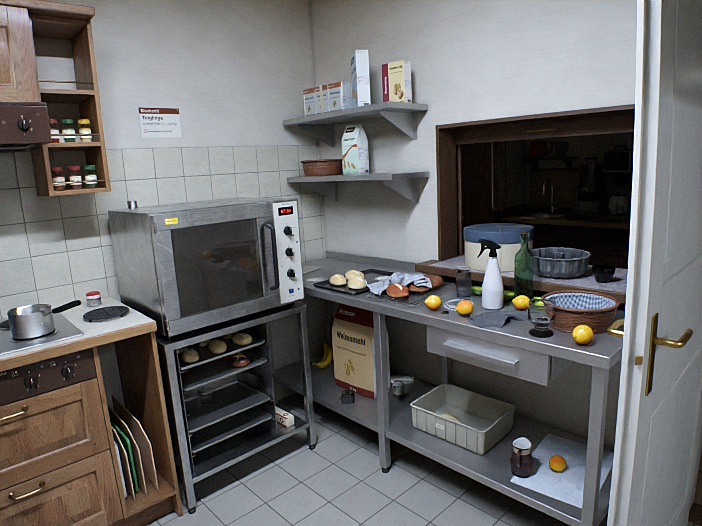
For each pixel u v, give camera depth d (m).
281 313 2.292
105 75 2.202
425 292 2.235
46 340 1.676
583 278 2.010
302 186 3.055
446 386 2.432
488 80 2.175
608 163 4.032
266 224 2.147
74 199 2.164
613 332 1.104
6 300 2.015
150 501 1.955
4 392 1.555
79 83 1.896
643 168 0.956
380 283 2.296
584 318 1.572
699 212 1.304
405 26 2.459
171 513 2.075
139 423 2.061
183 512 2.080
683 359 1.326
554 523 1.895
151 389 2.009
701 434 1.846
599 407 1.473
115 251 2.227
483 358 1.704
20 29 1.678
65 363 1.681
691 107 1.133
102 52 2.181
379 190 2.790
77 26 1.893
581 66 1.869
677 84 1.025
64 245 2.154
